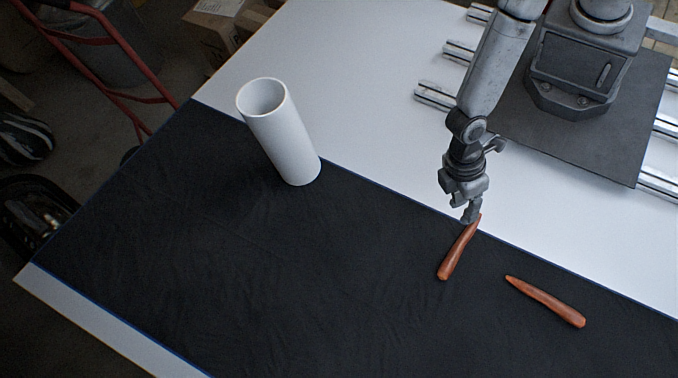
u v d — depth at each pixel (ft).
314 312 2.693
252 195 3.097
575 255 2.895
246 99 2.555
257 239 2.931
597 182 3.176
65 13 5.993
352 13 4.066
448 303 2.728
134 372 5.226
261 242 2.920
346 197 3.095
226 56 6.625
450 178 2.197
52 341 5.391
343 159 3.258
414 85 3.626
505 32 1.656
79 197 6.405
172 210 3.033
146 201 3.066
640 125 3.247
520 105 3.333
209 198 3.082
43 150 6.491
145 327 2.638
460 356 2.572
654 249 2.919
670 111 3.512
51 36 4.463
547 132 3.207
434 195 3.112
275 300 2.727
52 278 2.786
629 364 2.556
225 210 3.036
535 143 3.158
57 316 5.544
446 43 3.720
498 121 3.254
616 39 2.707
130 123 7.091
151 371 2.517
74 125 7.063
